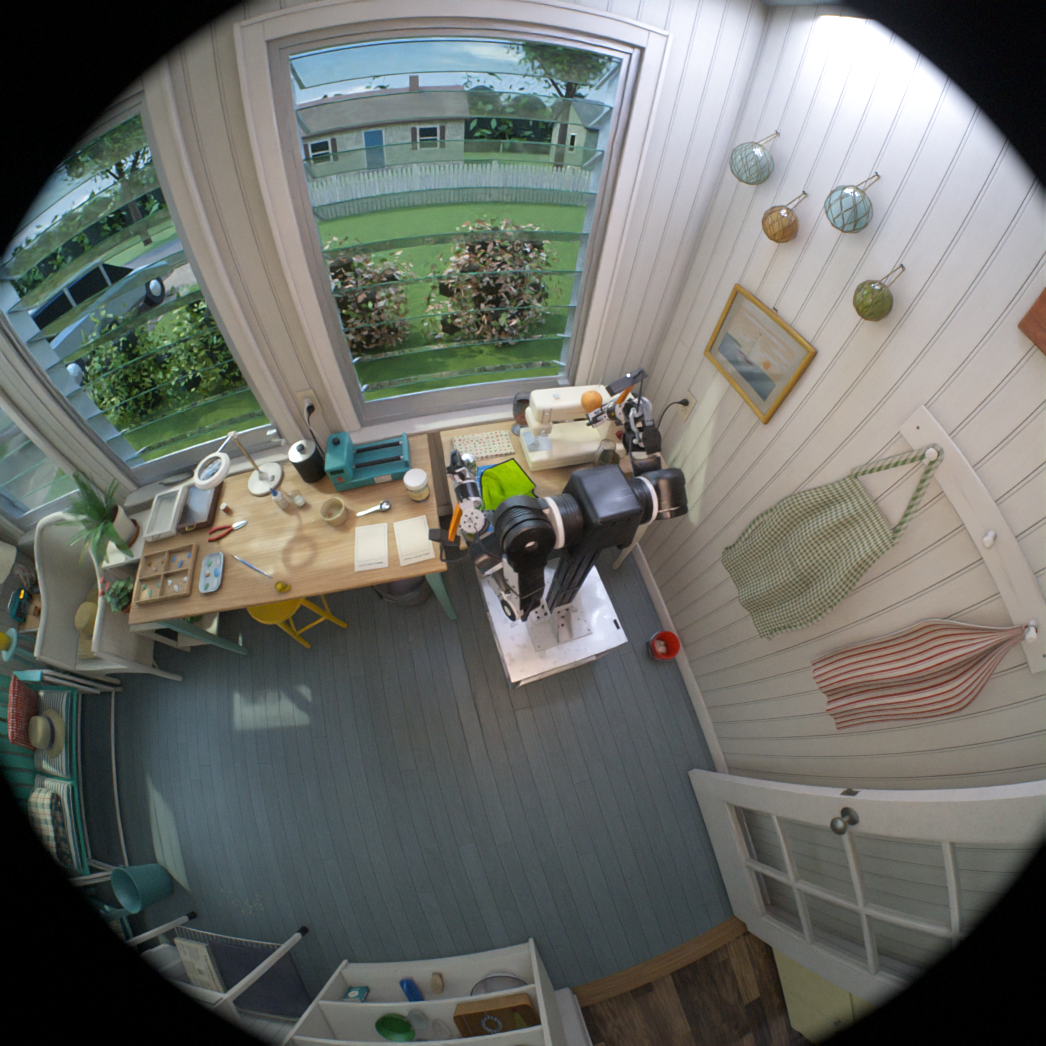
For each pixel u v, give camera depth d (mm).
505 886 1033
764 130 522
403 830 1121
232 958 444
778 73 370
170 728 1089
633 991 716
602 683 1583
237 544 981
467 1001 520
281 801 1073
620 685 1584
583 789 1309
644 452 878
